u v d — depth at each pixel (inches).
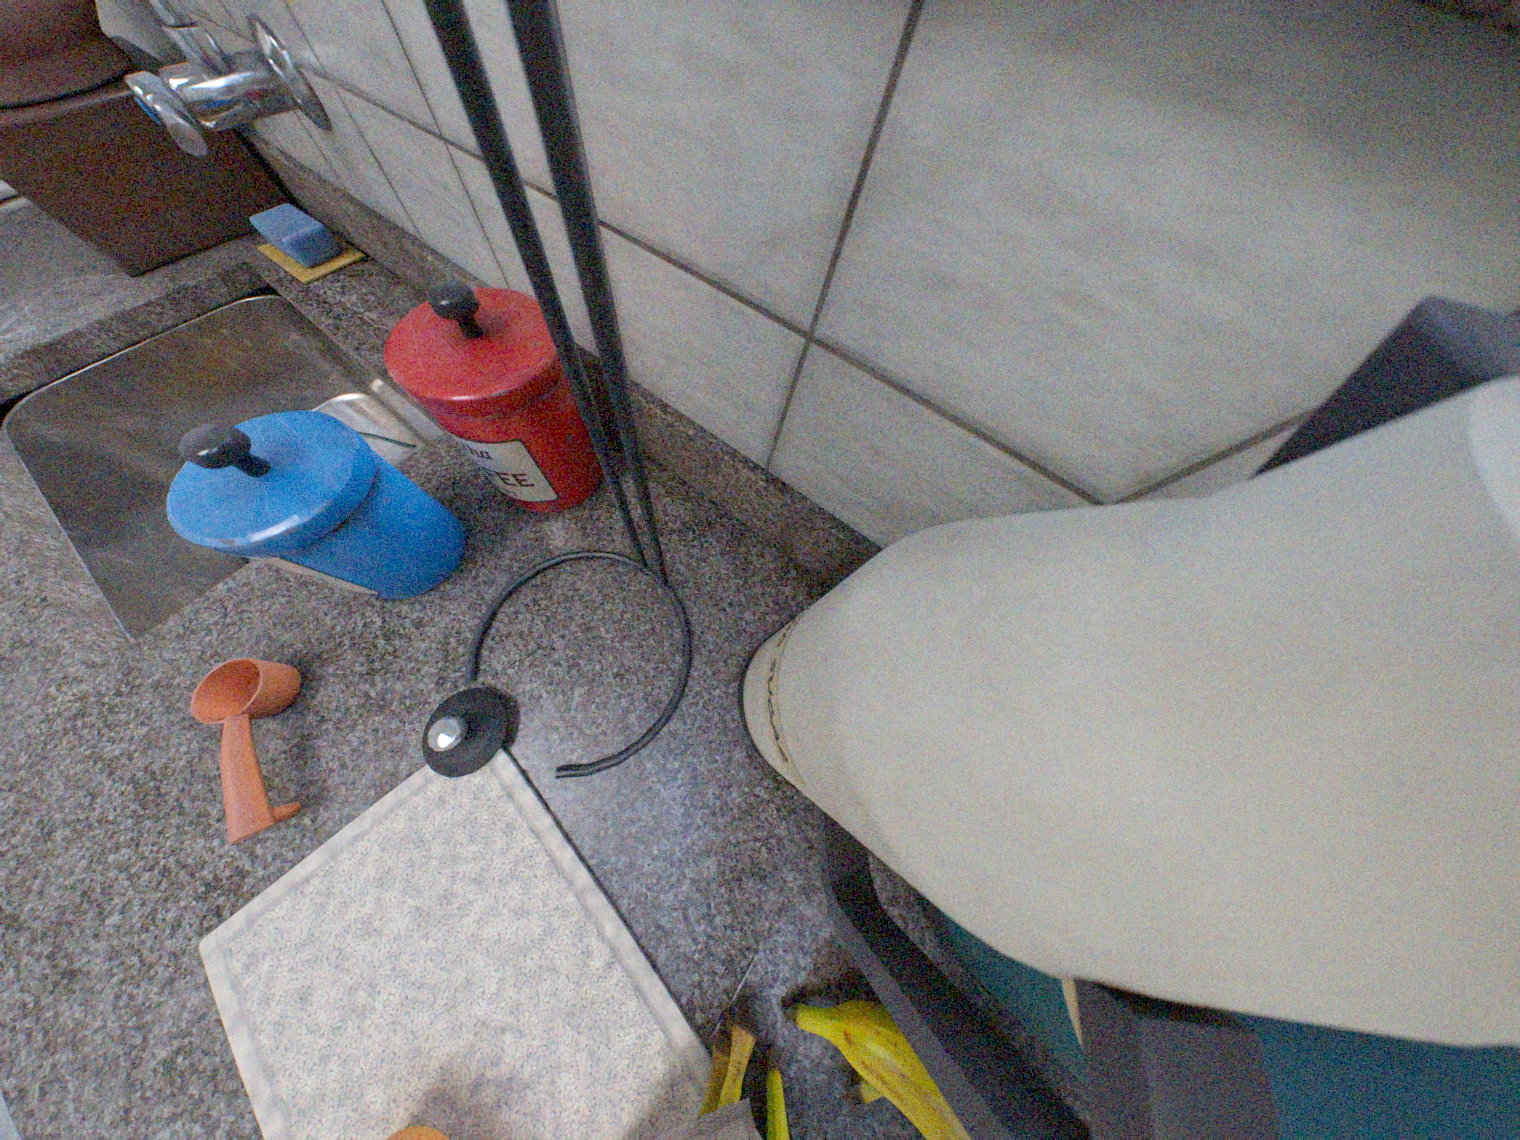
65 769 8.27
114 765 8.38
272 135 14.75
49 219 16.75
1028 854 2.02
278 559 7.28
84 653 9.38
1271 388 3.41
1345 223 2.60
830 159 4.32
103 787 8.19
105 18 17.27
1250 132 2.59
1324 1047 3.04
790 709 4.73
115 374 15.28
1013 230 3.79
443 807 8.44
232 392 18.35
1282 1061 3.19
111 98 12.68
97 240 14.14
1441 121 2.14
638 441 4.94
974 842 2.26
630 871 8.33
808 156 4.43
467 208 9.83
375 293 15.86
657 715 9.72
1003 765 2.06
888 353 5.58
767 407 8.13
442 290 6.96
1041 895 2.04
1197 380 3.70
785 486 9.71
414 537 9.20
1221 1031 1.99
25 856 7.59
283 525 6.67
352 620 10.14
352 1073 6.65
